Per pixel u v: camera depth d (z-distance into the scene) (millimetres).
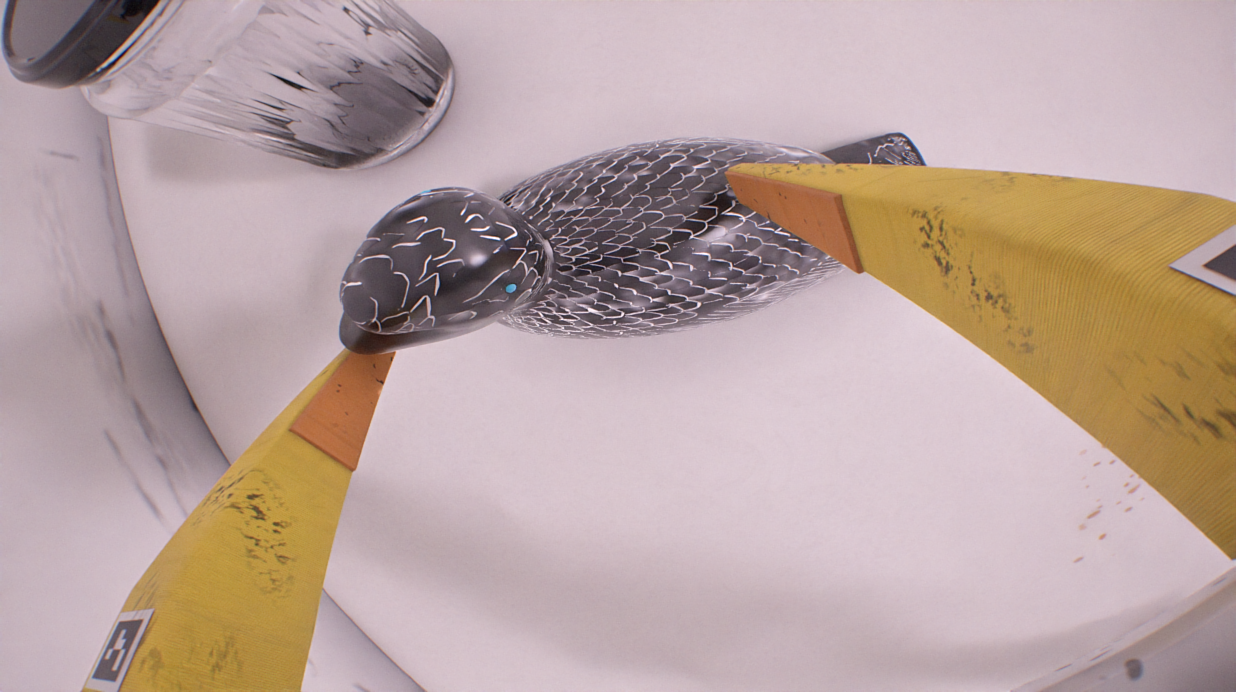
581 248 96
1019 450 170
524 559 216
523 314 107
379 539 227
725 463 189
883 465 180
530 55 159
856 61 143
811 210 62
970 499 178
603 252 97
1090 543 174
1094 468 166
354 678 242
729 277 104
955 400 170
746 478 190
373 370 96
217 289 204
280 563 51
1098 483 167
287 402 213
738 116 156
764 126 156
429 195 69
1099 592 180
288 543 54
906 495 182
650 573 208
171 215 199
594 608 219
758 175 76
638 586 211
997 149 143
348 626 267
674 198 95
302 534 58
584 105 162
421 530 220
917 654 204
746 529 196
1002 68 132
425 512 217
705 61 152
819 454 183
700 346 179
